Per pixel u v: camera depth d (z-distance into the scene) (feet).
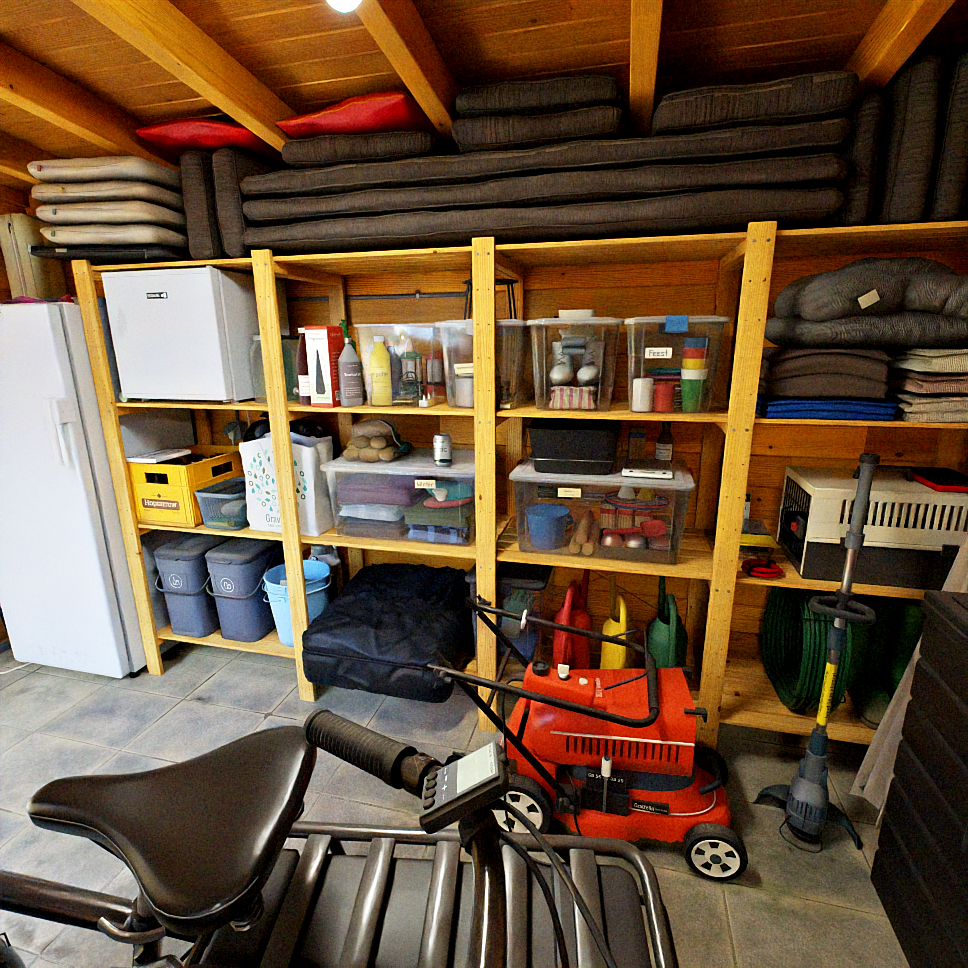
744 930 4.439
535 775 5.216
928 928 3.848
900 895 4.253
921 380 4.833
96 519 7.049
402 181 5.337
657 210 4.720
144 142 6.194
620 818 4.995
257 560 7.393
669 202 4.676
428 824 1.260
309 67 5.066
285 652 7.328
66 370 6.567
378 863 2.048
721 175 4.570
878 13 4.233
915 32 3.866
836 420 4.978
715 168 4.614
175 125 5.769
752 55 4.772
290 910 1.907
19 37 4.713
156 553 7.450
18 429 6.866
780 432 6.628
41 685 7.697
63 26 4.560
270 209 5.651
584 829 5.064
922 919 3.925
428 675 6.275
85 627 7.455
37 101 5.073
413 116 5.363
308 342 6.146
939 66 4.209
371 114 5.241
